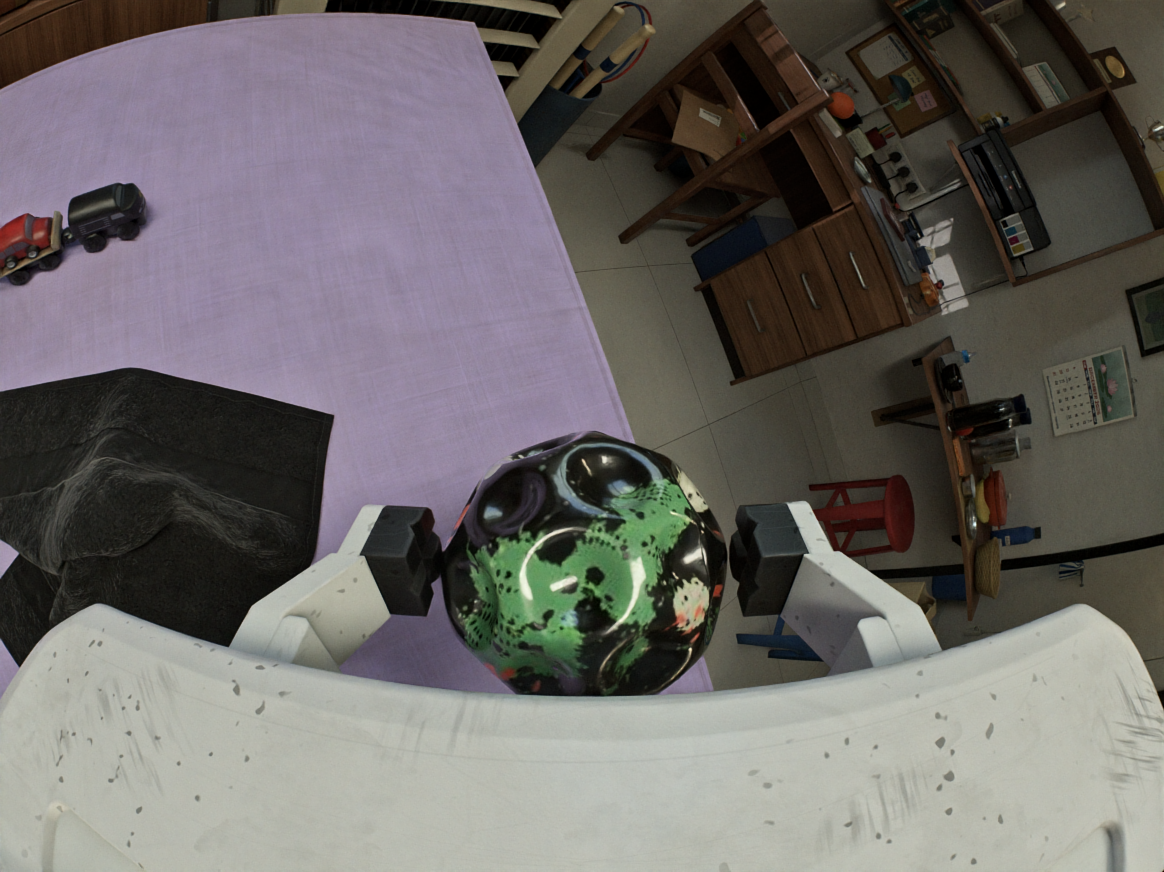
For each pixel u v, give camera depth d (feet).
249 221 0.934
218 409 0.840
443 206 1.238
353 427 1.015
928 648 0.185
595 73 3.236
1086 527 3.556
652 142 6.111
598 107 5.140
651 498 0.288
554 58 2.469
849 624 0.234
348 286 1.059
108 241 0.712
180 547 0.743
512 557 0.265
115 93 0.684
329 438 0.968
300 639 0.210
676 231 5.878
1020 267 3.734
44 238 0.530
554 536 0.266
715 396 5.595
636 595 0.255
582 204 5.077
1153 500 2.634
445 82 1.320
